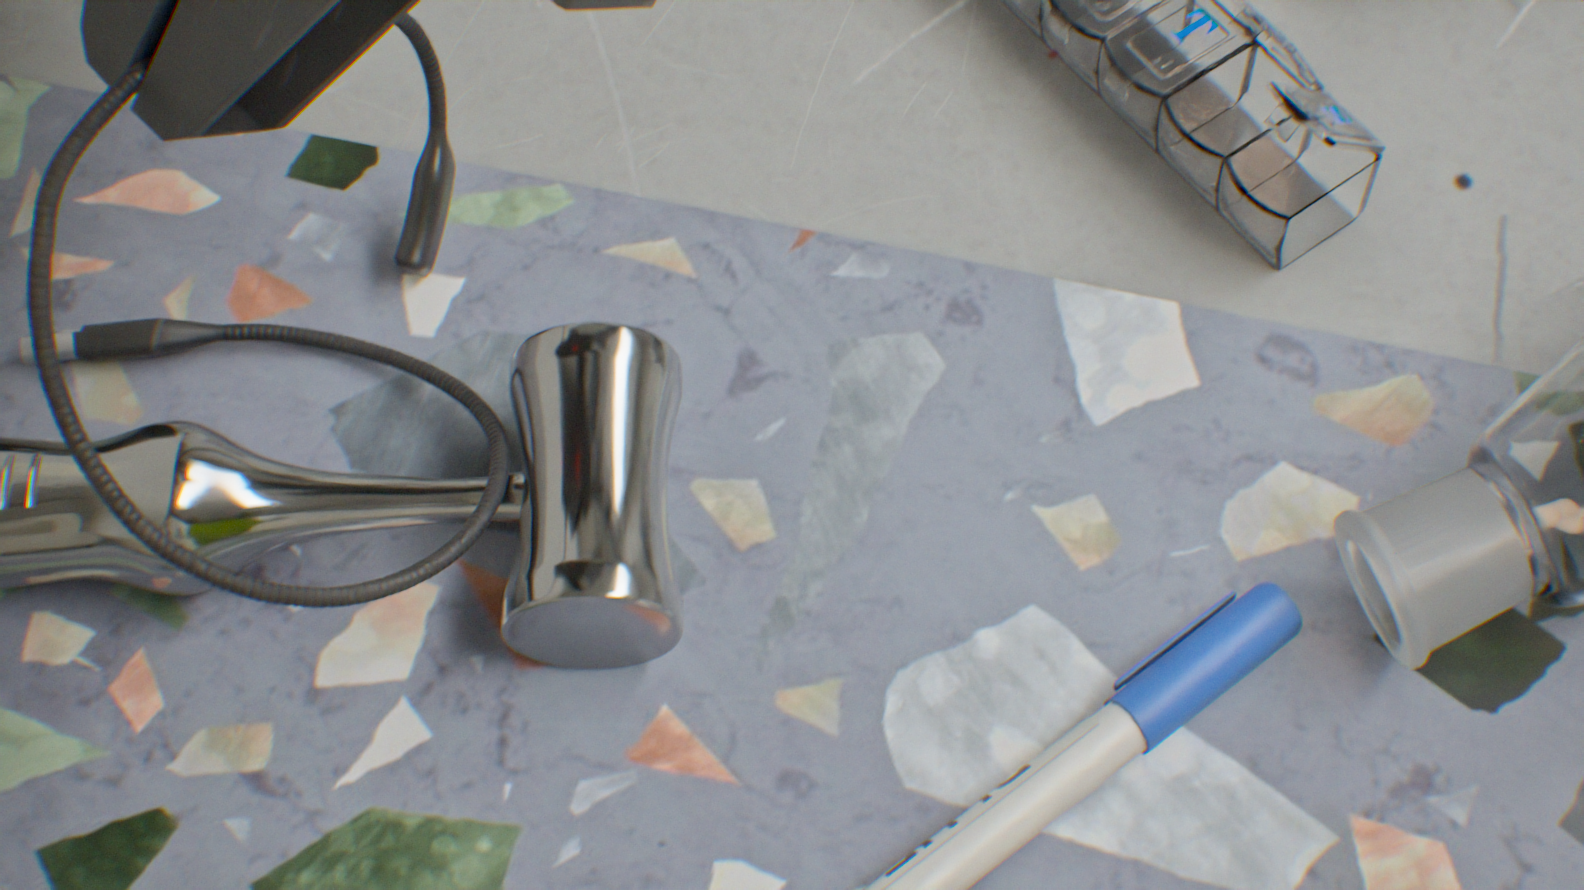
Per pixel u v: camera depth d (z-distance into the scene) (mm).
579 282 561
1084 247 569
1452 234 571
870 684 509
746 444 539
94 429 540
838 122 587
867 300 559
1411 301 561
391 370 548
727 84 593
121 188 574
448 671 510
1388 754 501
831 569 523
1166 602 519
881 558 524
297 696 507
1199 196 577
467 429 540
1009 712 506
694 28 602
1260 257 568
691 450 538
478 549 525
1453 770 499
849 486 533
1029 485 534
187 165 578
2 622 515
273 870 487
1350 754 501
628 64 596
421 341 552
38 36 600
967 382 547
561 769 499
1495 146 585
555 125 586
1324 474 536
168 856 488
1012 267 566
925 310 557
